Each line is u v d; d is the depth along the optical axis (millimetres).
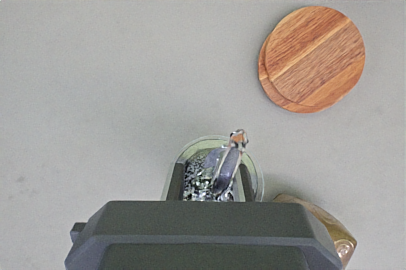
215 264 118
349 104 340
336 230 273
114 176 343
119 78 339
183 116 341
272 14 337
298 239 128
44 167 343
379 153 342
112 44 338
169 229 131
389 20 337
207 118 341
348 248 270
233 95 340
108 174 343
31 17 337
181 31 337
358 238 346
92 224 140
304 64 316
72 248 137
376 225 345
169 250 124
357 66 316
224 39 338
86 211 344
